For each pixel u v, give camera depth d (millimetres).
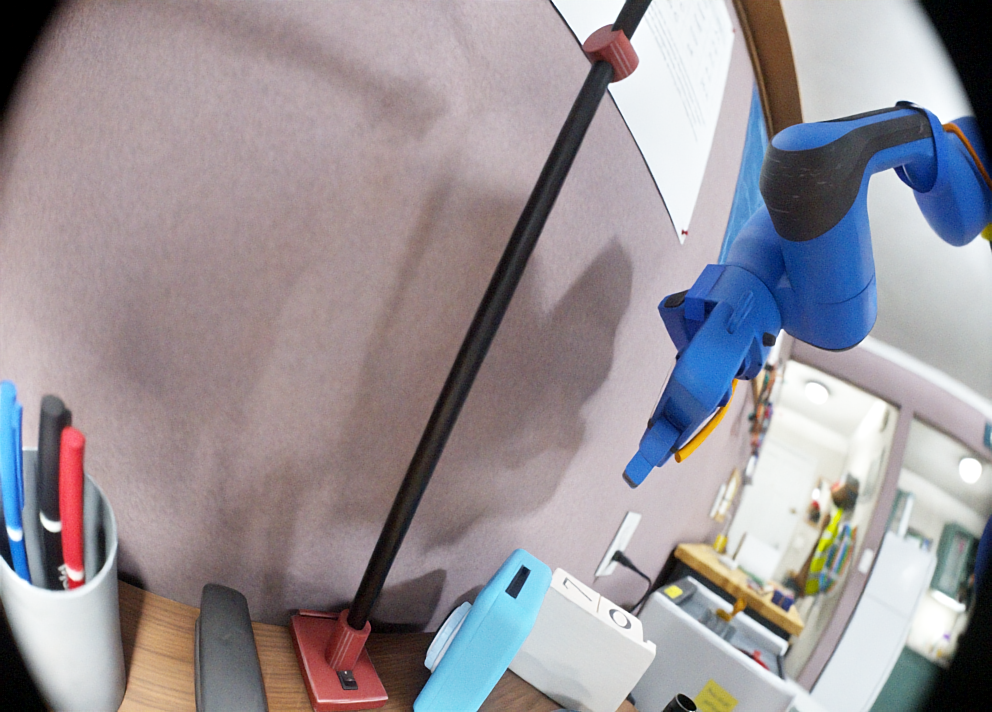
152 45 90
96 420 120
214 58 119
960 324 622
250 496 198
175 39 98
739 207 591
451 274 252
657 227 400
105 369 122
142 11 75
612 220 343
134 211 117
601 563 558
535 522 397
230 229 157
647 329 439
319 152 176
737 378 301
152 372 144
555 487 401
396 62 184
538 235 183
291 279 187
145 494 148
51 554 53
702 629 436
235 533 195
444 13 189
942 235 122
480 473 321
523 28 225
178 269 143
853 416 2329
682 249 455
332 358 215
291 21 138
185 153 128
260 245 171
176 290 145
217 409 175
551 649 308
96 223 101
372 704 191
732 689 351
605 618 305
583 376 376
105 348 120
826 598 1509
